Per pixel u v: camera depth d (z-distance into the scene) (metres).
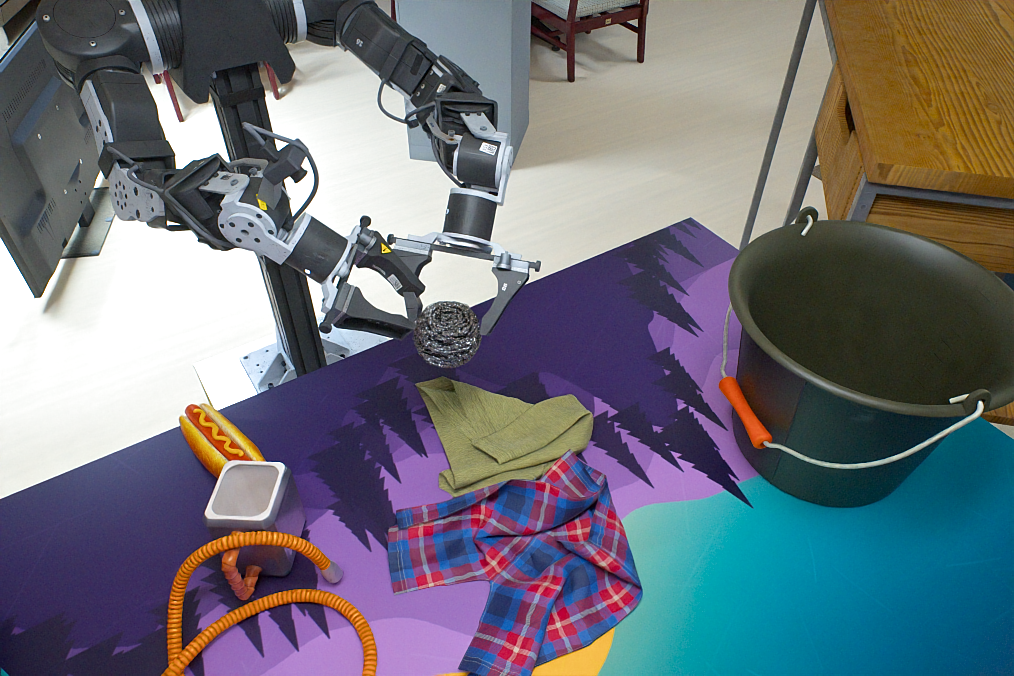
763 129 3.219
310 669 0.748
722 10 4.262
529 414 0.976
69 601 0.799
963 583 0.823
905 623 0.789
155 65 0.926
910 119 1.180
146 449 0.949
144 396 2.054
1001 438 0.975
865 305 0.958
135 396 2.054
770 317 0.964
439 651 0.763
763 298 0.929
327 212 2.722
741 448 0.945
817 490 0.871
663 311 1.154
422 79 1.045
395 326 0.805
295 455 0.944
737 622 0.788
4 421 1.984
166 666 0.749
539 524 0.851
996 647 0.771
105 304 2.336
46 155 2.355
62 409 2.017
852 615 0.795
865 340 0.981
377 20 0.981
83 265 2.480
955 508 0.895
